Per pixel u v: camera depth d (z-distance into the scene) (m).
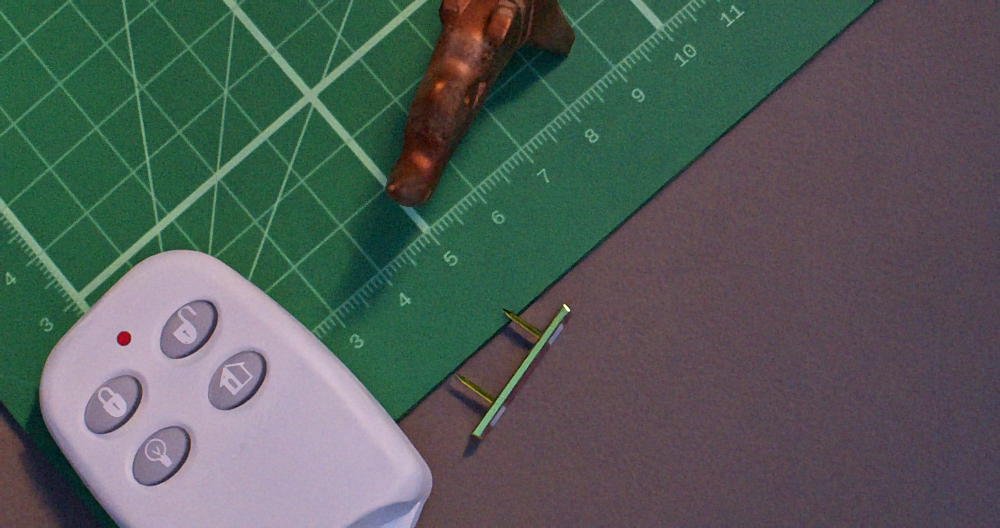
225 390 0.390
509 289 0.408
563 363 0.409
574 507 0.405
